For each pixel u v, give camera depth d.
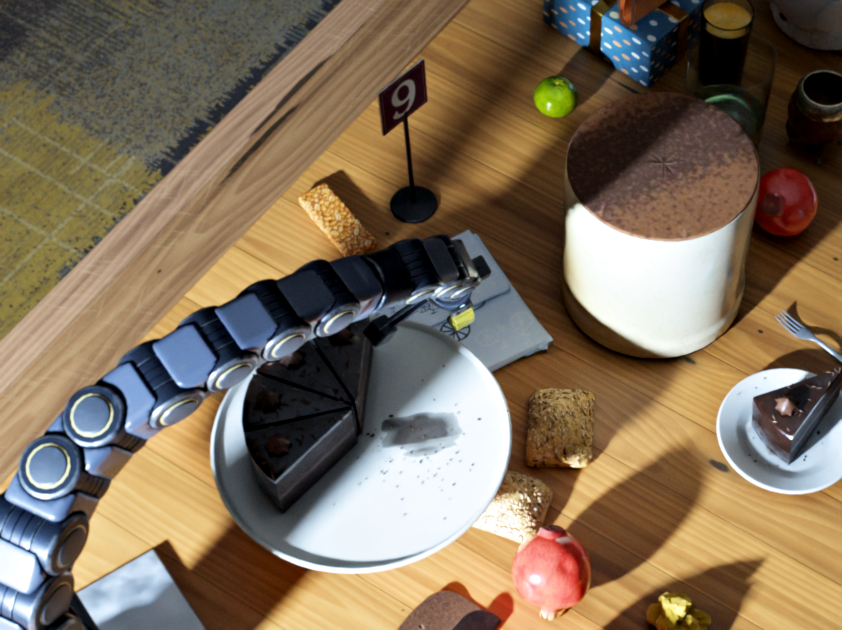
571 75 2.309
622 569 1.898
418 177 2.194
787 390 1.946
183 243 2.468
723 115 1.963
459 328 1.896
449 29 2.343
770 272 2.141
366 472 1.827
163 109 3.190
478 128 2.246
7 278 2.955
